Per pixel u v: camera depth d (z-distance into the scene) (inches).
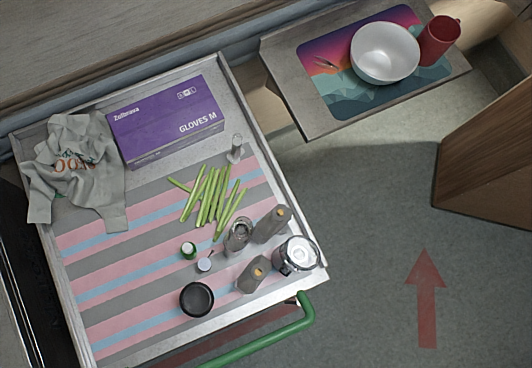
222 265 31.74
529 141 48.74
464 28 64.41
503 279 67.35
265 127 67.77
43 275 38.89
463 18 60.28
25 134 34.48
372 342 65.29
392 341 65.24
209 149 34.37
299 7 38.43
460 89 76.82
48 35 29.21
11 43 28.42
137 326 30.69
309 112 37.63
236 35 38.02
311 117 37.49
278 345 65.54
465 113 75.48
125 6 29.81
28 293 33.94
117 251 32.24
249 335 66.07
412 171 72.74
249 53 42.14
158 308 31.00
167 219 32.83
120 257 32.11
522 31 70.23
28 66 31.22
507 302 66.37
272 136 73.65
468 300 66.61
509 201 58.86
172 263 31.88
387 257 68.81
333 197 71.83
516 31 71.27
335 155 73.91
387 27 37.19
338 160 73.64
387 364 64.35
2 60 29.52
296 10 38.50
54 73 33.24
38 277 37.51
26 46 29.27
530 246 68.68
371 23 36.80
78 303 31.25
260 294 31.08
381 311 66.52
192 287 27.28
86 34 30.74
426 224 70.14
